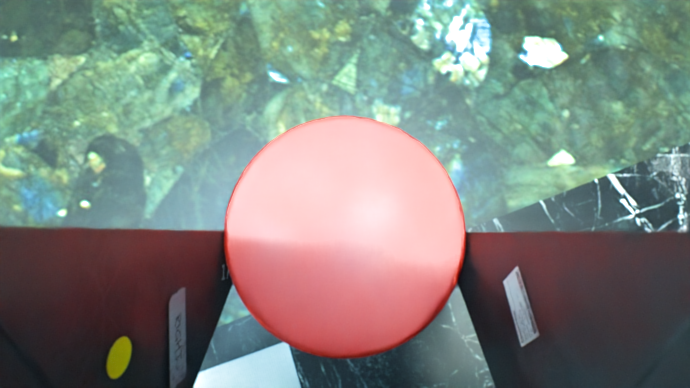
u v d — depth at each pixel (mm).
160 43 222
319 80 221
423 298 106
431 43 227
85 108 214
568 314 60
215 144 212
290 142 114
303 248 108
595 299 54
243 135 213
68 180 206
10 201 203
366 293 106
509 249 82
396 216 110
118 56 220
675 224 211
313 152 113
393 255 108
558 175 214
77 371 50
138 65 220
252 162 112
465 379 194
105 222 203
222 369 191
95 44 221
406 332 104
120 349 59
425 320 105
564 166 215
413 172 113
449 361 195
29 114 213
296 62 222
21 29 222
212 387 189
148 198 205
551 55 227
